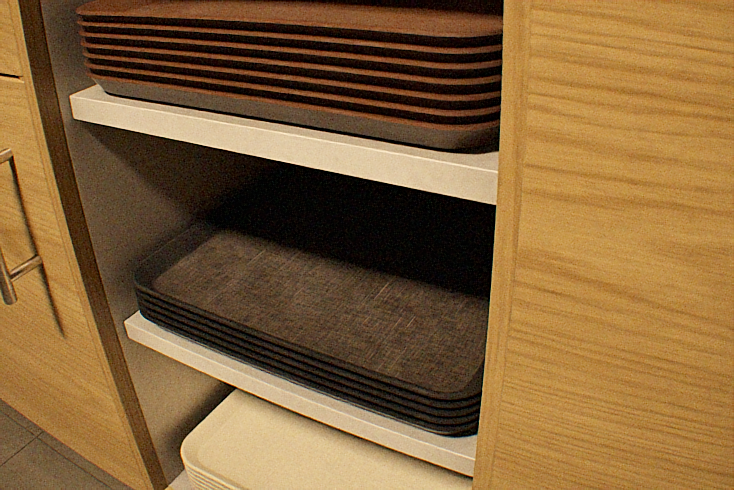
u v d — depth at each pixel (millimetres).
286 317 475
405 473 576
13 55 418
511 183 272
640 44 222
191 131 395
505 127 263
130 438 568
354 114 328
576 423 302
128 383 548
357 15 384
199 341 480
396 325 461
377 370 419
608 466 303
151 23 379
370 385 407
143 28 379
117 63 407
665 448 281
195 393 636
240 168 644
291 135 357
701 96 217
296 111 349
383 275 519
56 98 439
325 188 661
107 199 499
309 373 442
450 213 603
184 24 366
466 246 551
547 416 310
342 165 347
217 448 610
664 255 247
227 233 588
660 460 285
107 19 396
